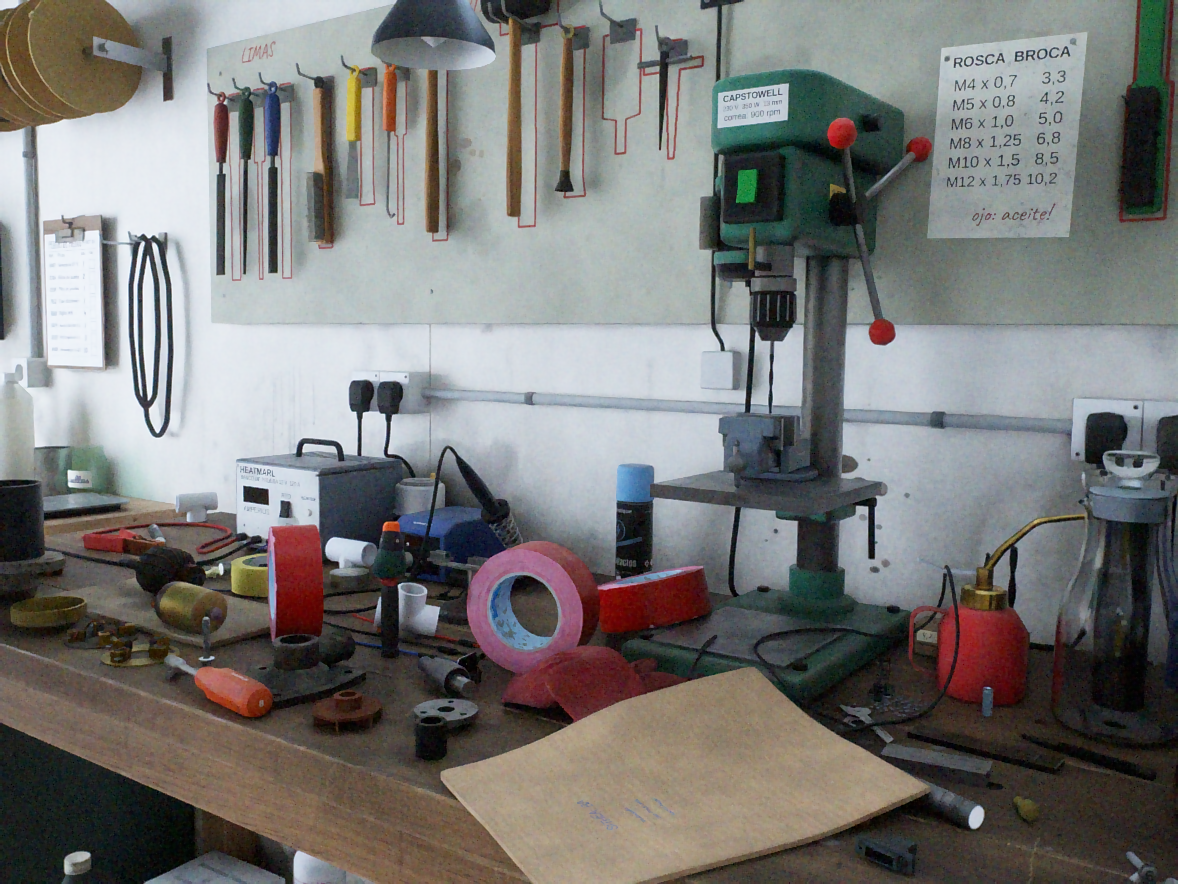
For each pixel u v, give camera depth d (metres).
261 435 1.969
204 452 2.072
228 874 1.877
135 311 2.176
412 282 1.683
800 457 1.154
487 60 1.272
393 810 0.815
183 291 2.078
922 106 1.208
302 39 1.793
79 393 2.317
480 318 1.606
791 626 1.139
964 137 1.181
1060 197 1.128
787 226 1.040
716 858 0.683
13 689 1.250
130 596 1.338
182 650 1.138
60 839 1.935
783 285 1.079
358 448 1.729
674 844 0.701
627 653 1.079
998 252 1.171
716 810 0.753
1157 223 1.080
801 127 1.020
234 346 1.998
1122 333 1.132
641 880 0.654
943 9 1.188
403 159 1.675
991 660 0.991
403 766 0.836
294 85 1.812
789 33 1.294
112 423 2.251
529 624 1.261
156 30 2.074
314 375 1.874
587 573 1.081
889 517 1.291
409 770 0.829
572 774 0.803
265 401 1.956
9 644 1.151
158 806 2.096
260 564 1.446
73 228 2.243
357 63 1.722
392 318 1.713
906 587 1.285
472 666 1.075
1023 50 1.140
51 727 1.205
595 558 1.549
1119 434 1.078
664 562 1.481
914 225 1.222
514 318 1.568
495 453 1.645
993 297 1.177
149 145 2.112
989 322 1.181
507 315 1.576
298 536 1.147
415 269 1.677
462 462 1.386
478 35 1.191
